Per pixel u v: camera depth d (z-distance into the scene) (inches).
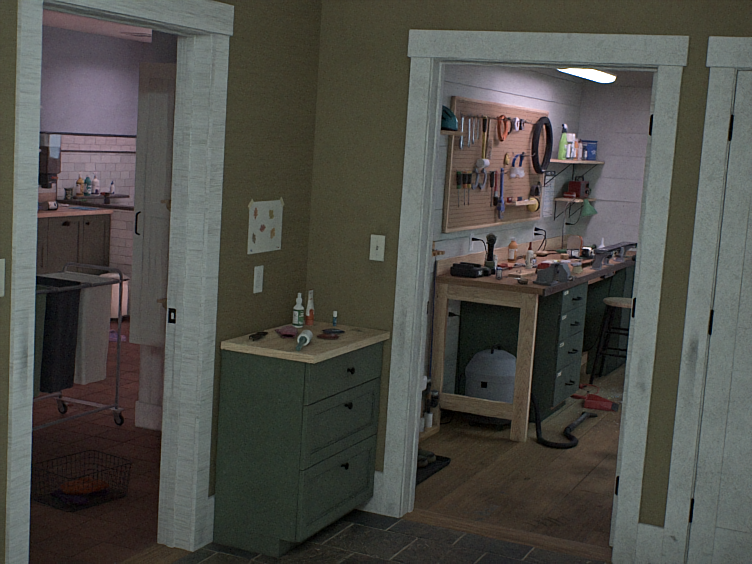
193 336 175.16
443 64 194.58
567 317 277.34
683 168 176.10
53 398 256.21
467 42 187.80
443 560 182.51
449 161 262.16
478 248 289.87
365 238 199.77
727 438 177.43
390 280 198.50
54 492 199.97
